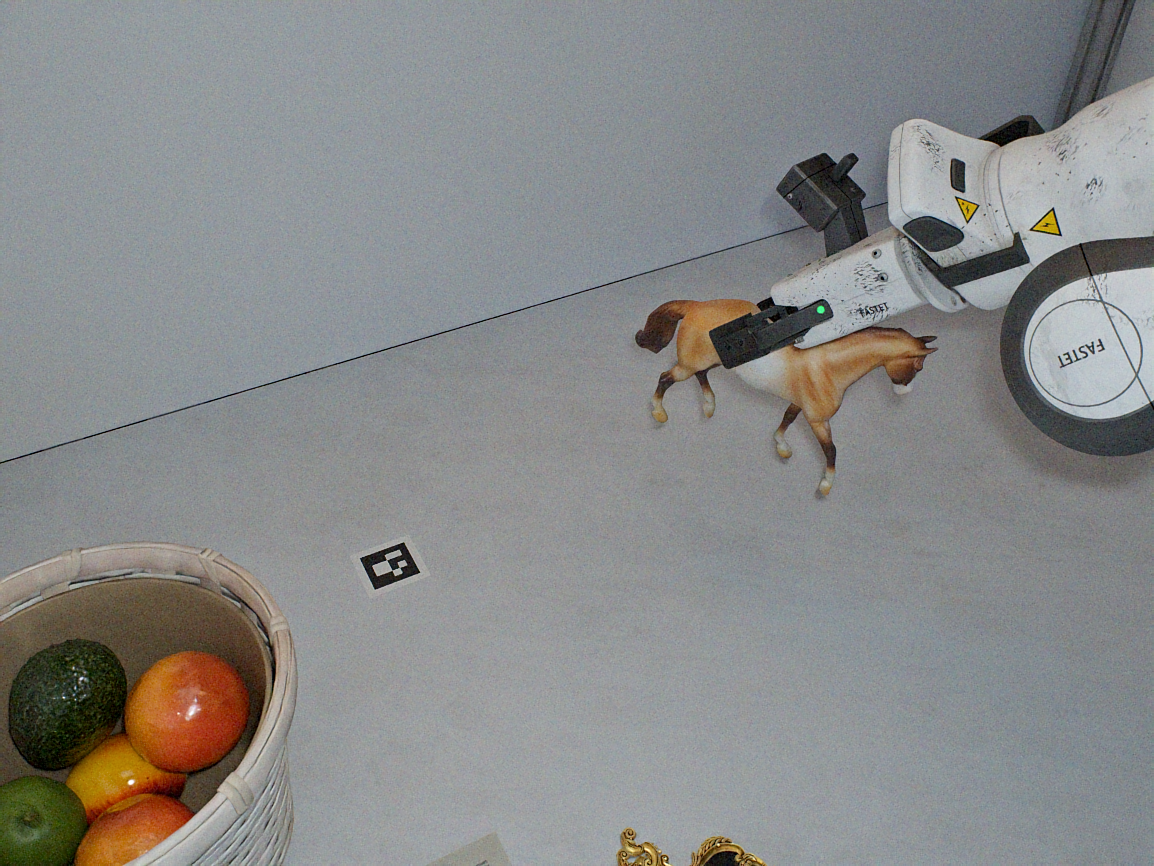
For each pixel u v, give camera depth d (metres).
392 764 0.728
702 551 0.888
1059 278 0.451
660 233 1.225
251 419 1.035
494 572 0.870
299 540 0.902
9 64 0.792
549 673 0.788
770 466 0.973
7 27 0.777
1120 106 0.499
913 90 1.290
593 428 1.019
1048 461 0.976
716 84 1.135
